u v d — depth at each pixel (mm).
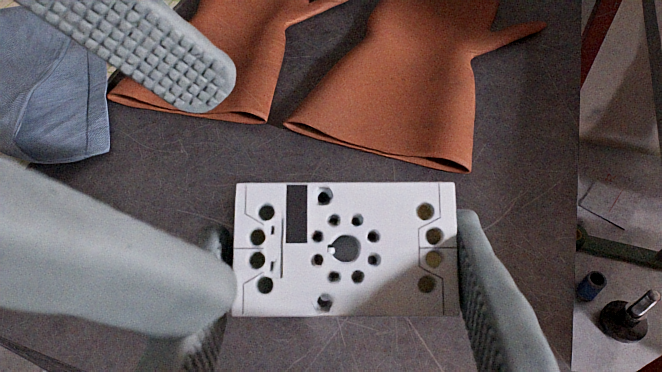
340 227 134
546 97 401
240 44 457
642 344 581
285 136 389
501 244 317
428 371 269
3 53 467
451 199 135
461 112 372
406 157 365
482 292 115
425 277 134
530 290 296
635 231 679
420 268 132
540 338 103
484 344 112
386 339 282
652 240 669
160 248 72
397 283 131
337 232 134
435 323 286
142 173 373
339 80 402
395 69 421
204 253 79
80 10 110
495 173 354
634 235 675
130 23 115
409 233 134
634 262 649
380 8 471
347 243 145
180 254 74
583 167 756
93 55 448
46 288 66
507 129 381
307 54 454
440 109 377
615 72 707
